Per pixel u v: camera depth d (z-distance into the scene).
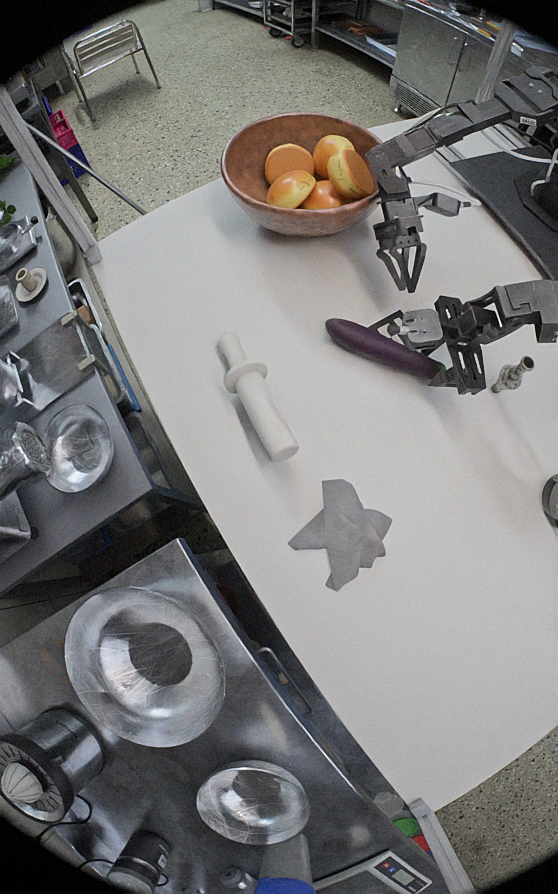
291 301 0.712
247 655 0.615
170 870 0.505
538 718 0.574
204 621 0.625
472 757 0.562
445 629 0.611
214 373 0.685
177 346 0.694
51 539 0.754
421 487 0.654
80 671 0.533
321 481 0.654
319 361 0.691
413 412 0.677
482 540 0.639
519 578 0.626
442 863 0.369
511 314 0.457
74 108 2.047
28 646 0.602
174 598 0.573
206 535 1.501
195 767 0.570
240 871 0.500
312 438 0.667
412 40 1.345
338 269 0.726
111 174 1.851
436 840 0.437
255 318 0.705
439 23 1.123
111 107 2.016
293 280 0.720
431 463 0.661
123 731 0.501
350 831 0.543
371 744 0.572
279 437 0.581
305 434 0.668
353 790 0.565
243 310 0.708
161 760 0.570
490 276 0.732
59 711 0.564
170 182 1.823
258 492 0.650
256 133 0.648
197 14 2.424
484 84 0.741
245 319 0.704
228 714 0.594
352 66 2.102
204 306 0.709
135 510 1.248
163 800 0.550
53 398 0.802
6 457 0.583
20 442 0.585
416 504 0.649
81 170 1.825
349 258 0.731
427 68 1.450
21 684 0.585
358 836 0.539
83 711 0.583
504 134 0.813
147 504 1.253
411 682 0.594
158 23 2.404
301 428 0.669
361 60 2.130
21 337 0.840
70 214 0.602
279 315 0.706
